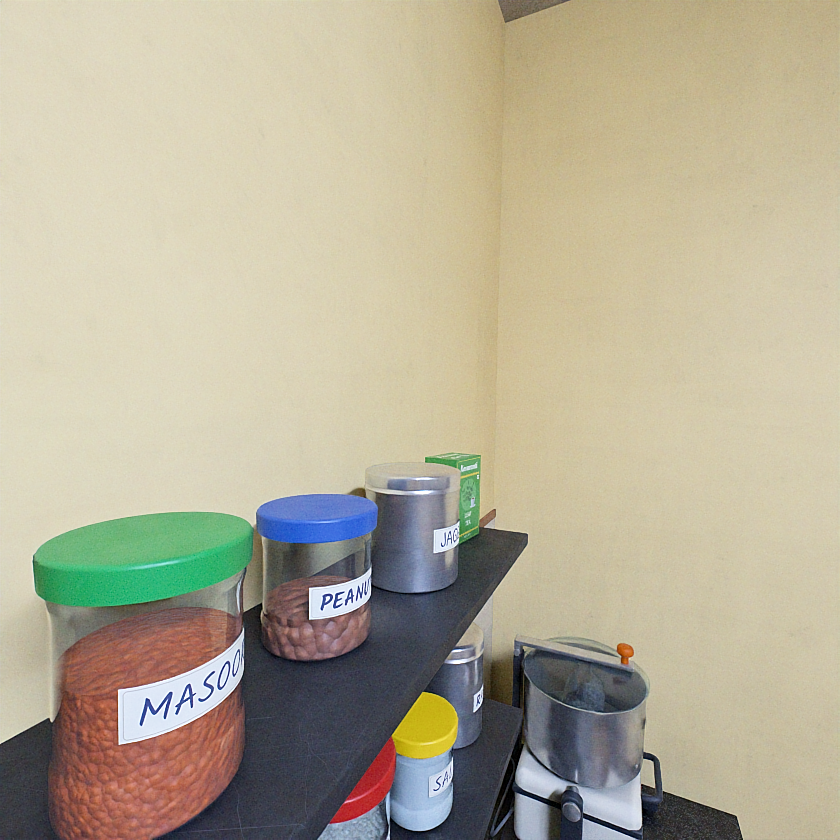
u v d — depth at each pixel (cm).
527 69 123.5
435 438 89.3
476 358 111.8
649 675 114.7
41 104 28.5
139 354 34.7
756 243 102.9
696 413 108.8
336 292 57.7
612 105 114.8
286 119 48.5
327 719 29.9
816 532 99.7
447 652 40.6
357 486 63.7
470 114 102.0
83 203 30.8
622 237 114.6
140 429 35.0
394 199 70.9
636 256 113.4
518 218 125.7
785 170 100.3
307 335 52.8
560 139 120.4
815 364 99.0
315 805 23.6
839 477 97.8
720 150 105.4
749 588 105.2
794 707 102.2
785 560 102.2
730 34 103.9
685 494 110.2
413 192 76.9
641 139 112.2
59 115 29.4
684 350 109.5
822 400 98.7
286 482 50.3
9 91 27.0
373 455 67.5
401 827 53.8
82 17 30.4
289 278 49.7
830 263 97.5
